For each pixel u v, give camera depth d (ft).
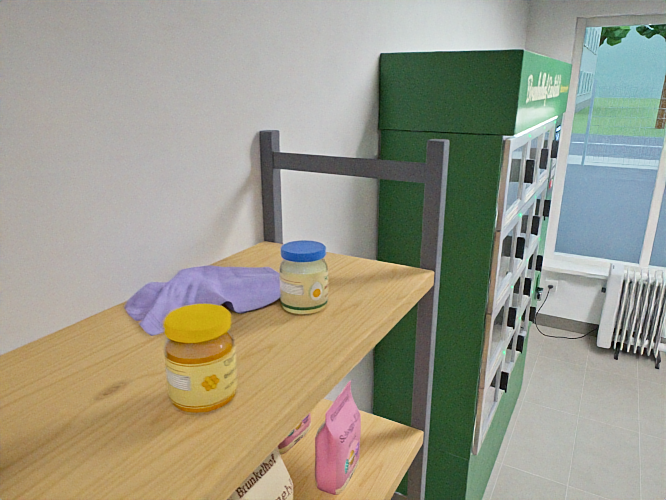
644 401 9.921
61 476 1.506
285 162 3.492
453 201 5.026
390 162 3.120
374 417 3.661
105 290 2.613
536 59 4.976
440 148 2.927
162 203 2.857
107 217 2.557
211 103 3.075
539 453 8.527
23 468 1.537
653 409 9.679
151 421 1.750
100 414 1.786
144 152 2.695
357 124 4.809
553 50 11.202
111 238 2.596
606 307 11.159
